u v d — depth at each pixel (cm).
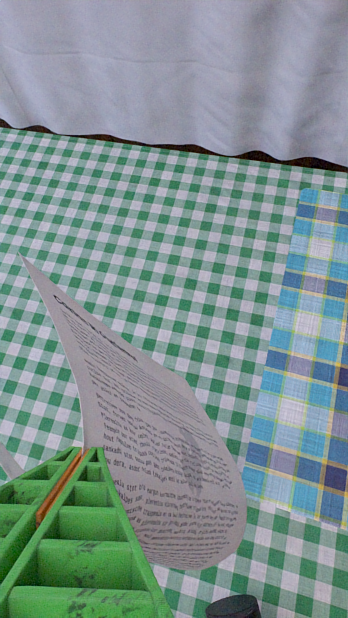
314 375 57.7
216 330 62.0
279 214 69.2
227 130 70.0
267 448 54.5
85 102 73.9
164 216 71.4
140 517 15.7
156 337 62.5
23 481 10.1
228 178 73.3
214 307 63.5
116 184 75.3
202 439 26.8
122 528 8.1
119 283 66.9
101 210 73.3
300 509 51.3
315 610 47.2
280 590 48.3
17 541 7.7
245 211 70.1
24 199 76.1
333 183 70.6
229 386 58.4
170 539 18.9
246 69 59.1
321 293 62.5
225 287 64.7
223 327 62.1
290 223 68.2
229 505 25.7
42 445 57.7
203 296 64.5
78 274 68.4
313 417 55.5
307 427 55.0
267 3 51.0
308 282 63.5
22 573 6.7
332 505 51.1
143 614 6.0
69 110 75.9
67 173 77.6
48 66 67.8
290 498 51.9
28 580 6.9
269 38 55.4
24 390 61.2
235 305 63.3
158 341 62.2
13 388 61.5
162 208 72.1
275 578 48.8
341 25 51.4
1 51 68.9
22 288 68.4
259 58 57.9
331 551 49.3
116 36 60.1
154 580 6.4
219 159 75.2
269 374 58.4
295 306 62.1
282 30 54.3
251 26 53.3
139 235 70.3
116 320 64.3
